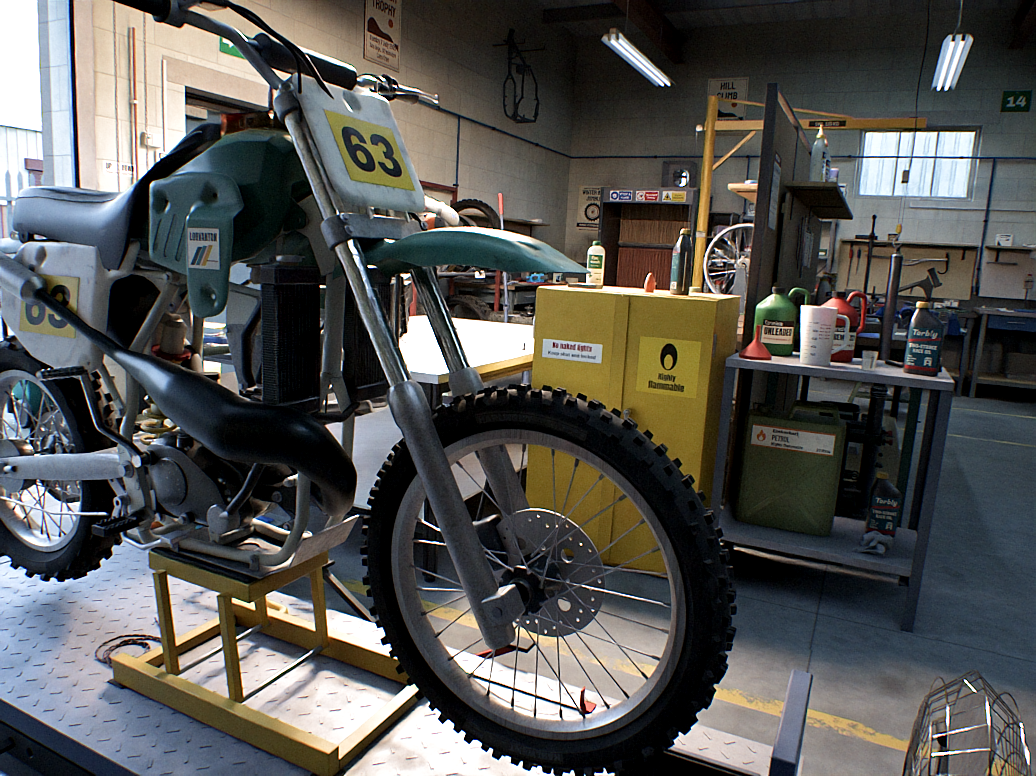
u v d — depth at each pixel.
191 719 1.477
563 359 2.789
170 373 1.329
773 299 2.694
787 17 8.037
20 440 1.824
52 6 3.643
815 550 2.518
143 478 1.519
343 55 5.474
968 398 7.338
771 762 1.004
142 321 1.595
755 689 2.050
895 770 1.725
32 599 1.923
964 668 2.199
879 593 2.708
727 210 8.746
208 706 1.448
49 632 1.768
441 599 2.502
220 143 1.349
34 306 1.597
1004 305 7.637
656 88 8.892
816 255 4.889
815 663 2.200
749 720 1.905
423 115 6.495
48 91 3.747
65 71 3.665
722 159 6.632
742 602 2.589
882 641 2.349
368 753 1.412
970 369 7.841
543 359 2.826
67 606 1.900
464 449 1.277
